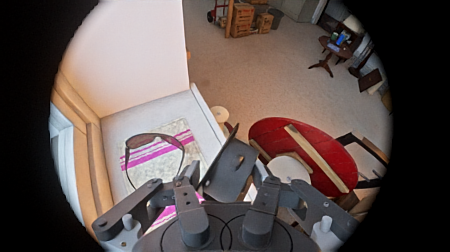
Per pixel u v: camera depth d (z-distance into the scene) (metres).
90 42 0.266
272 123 0.856
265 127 0.927
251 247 0.056
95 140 0.353
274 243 0.058
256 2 2.284
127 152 0.351
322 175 0.847
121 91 0.400
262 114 1.615
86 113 0.349
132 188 0.336
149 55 0.361
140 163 0.369
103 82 0.352
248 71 1.977
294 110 1.692
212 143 0.422
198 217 0.064
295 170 0.852
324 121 1.653
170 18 0.314
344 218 0.065
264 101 1.719
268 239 0.057
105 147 0.384
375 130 1.674
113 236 0.063
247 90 1.787
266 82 1.896
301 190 0.095
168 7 0.293
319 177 0.880
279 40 2.540
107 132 0.407
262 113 1.623
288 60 2.224
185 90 0.518
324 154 0.729
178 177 0.113
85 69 0.302
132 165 0.364
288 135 0.830
